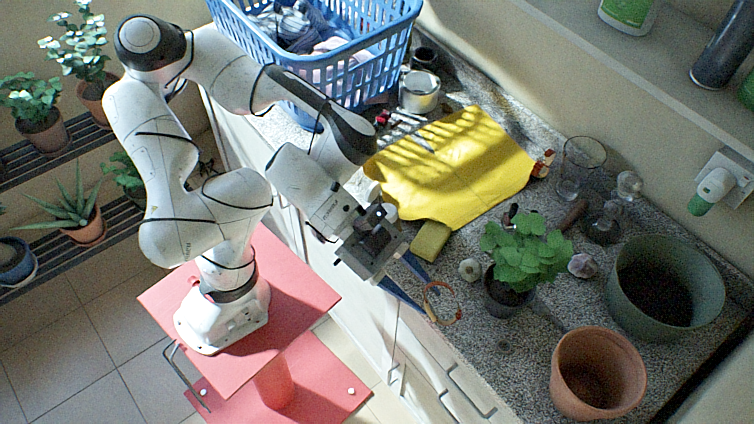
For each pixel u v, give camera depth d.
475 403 1.261
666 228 1.237
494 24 1.365
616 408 0.956
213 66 1.058
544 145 1.416
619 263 1.181
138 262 2.195
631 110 1.174
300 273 1.370
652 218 1.255
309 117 1.406
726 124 0.825
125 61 1.004
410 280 1.206
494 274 1.063
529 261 0.937
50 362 1.959
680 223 1.223
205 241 1.013
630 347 0.987
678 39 0.937
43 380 1.923
